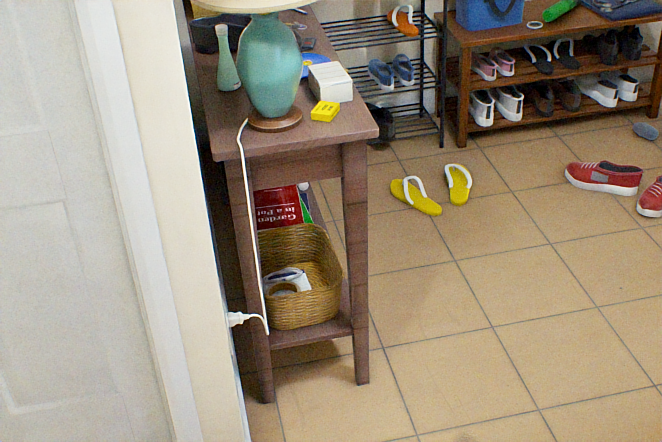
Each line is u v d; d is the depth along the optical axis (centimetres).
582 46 337.6
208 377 184.0
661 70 326.3
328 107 182.8
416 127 342.6
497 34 304.4
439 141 332.1
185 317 173.2
